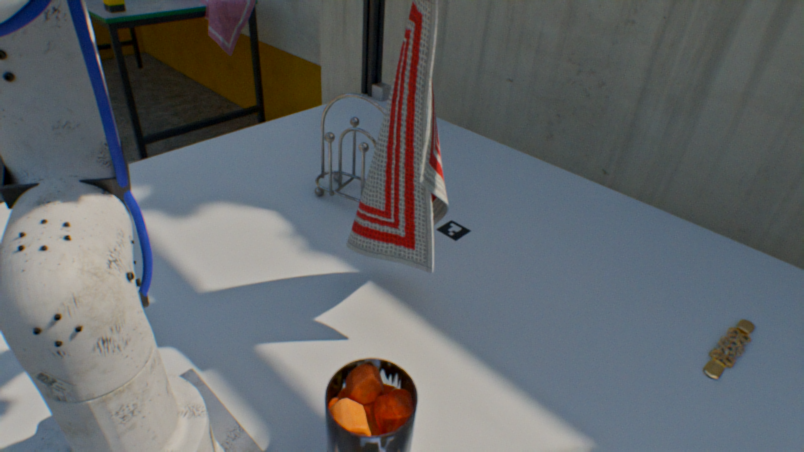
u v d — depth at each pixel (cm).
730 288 74.4
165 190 87.0
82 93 34.3
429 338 62.5
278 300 66.4
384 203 57.3
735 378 60.0
